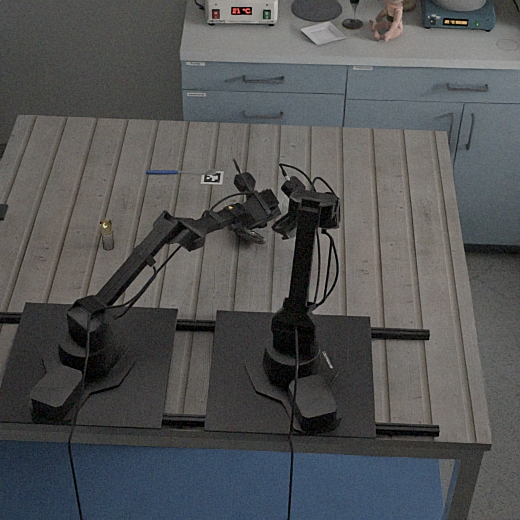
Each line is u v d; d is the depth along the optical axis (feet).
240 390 8.024
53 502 9.684
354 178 10.133
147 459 10.061
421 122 11.947
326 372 8.135
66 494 9.751
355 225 9.617
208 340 8.522
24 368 8.148
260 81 11.500
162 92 14.024
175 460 10.059
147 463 10.027
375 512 9.667
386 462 10.086
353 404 7.942
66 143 10.466
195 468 9.994
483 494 10.777
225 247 9.362
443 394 8.145
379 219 9.686
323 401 7.727
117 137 10.557
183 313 8.744
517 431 11.389
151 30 13.408
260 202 8.701
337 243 9.429
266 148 10.465
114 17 13.295
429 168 10.272
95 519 9.557
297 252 7.601
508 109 11.807
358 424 7.801
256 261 9.233
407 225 9.631
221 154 10.378
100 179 10.050
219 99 11.797
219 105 11.850
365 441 7.842
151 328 8.489
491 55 11.426
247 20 11.712
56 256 9.234
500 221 12.890
